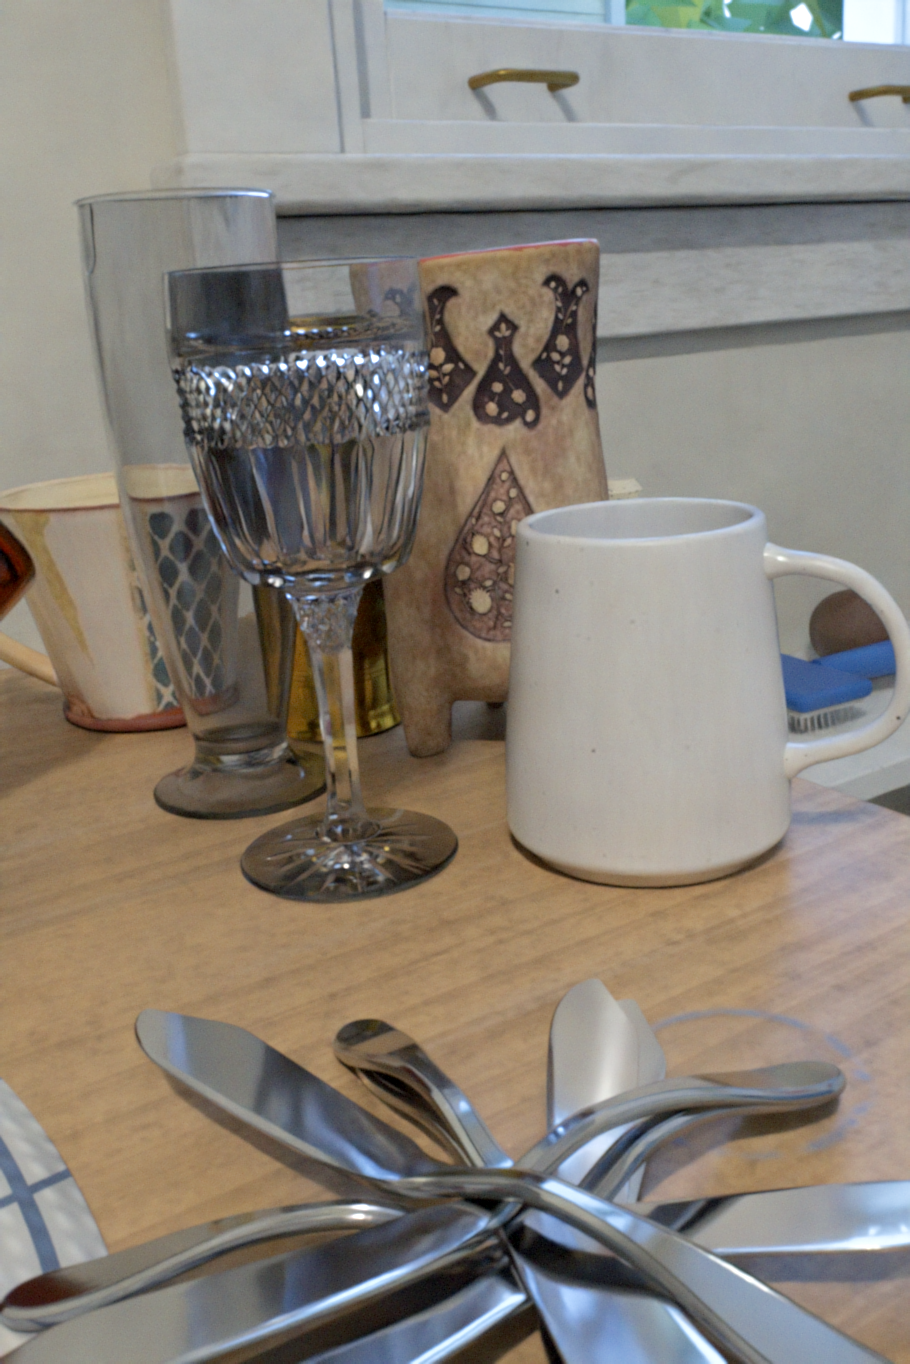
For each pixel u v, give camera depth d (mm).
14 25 585
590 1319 182
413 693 457
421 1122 262
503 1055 283
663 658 335
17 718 555
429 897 361
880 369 952
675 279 807
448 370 416
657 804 343
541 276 408
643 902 350
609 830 348
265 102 638
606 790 345
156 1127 266
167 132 632
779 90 903
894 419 972
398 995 311
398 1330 186
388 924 347
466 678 451
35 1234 235
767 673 351
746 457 895
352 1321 188
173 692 520
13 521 489
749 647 344
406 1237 201
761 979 307
